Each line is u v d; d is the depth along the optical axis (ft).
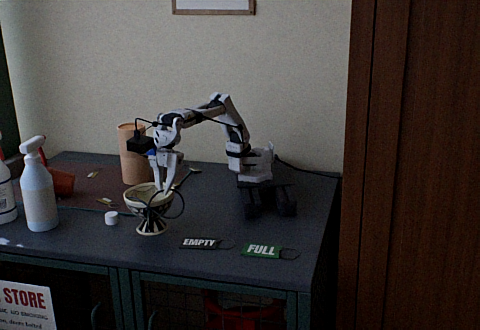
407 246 3.365
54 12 5.204
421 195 3.227
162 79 5.165
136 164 4.653
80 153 5.576
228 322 4.486
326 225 3.987
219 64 4.968
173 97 5.202
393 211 3.328
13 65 5.529
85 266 3.651
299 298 3.300
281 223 4.017
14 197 4.126
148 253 3.622
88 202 4.385
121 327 3.765
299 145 5.050
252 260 3.520
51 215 3.941
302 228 3.937
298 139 5.031
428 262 3.368
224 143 5.238
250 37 4.807
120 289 3.637
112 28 5.110
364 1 2.915
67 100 5.513
